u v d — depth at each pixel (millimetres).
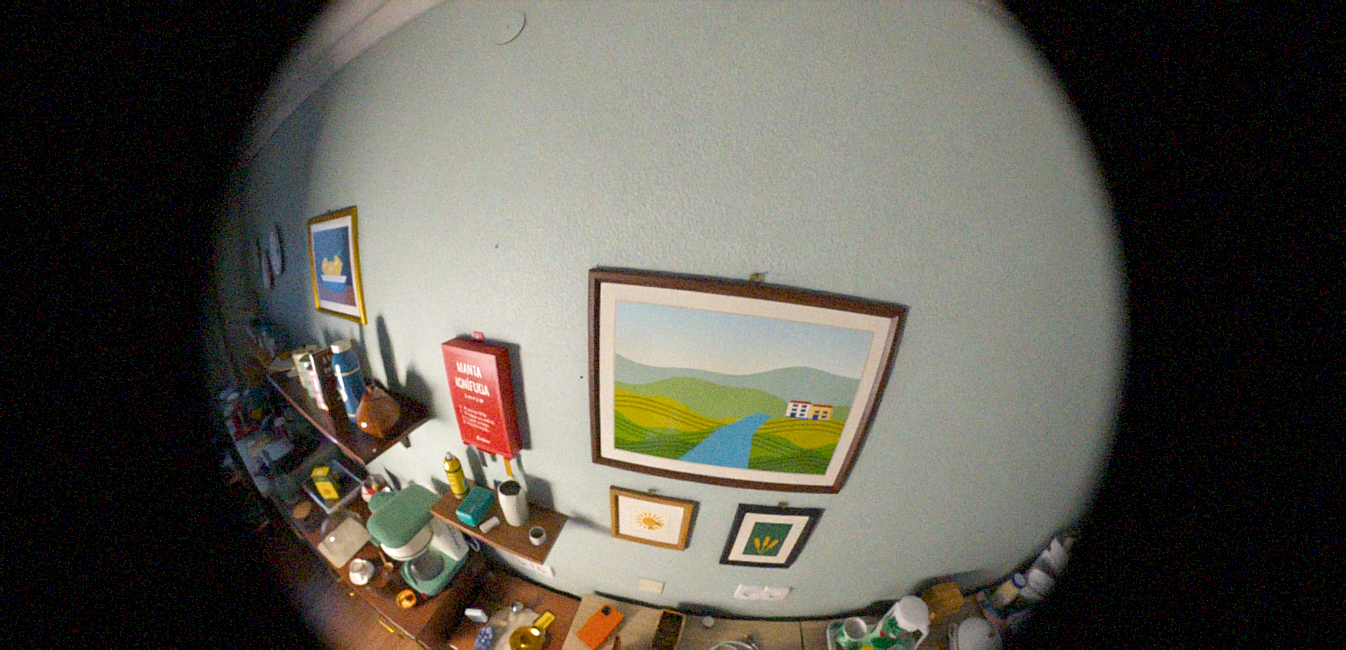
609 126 445
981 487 498
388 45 434
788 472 559
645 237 489
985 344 419
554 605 812
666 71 403
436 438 751
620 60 407
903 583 633
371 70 461
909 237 407
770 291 462
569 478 675
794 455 546
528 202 504
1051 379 389
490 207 519
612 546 733
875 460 528
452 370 590
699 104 413
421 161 515
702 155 437
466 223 537
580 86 430
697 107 415
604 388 572
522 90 444
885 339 454
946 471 505
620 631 690
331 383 601
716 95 404
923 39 289
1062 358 370
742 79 388
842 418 507
